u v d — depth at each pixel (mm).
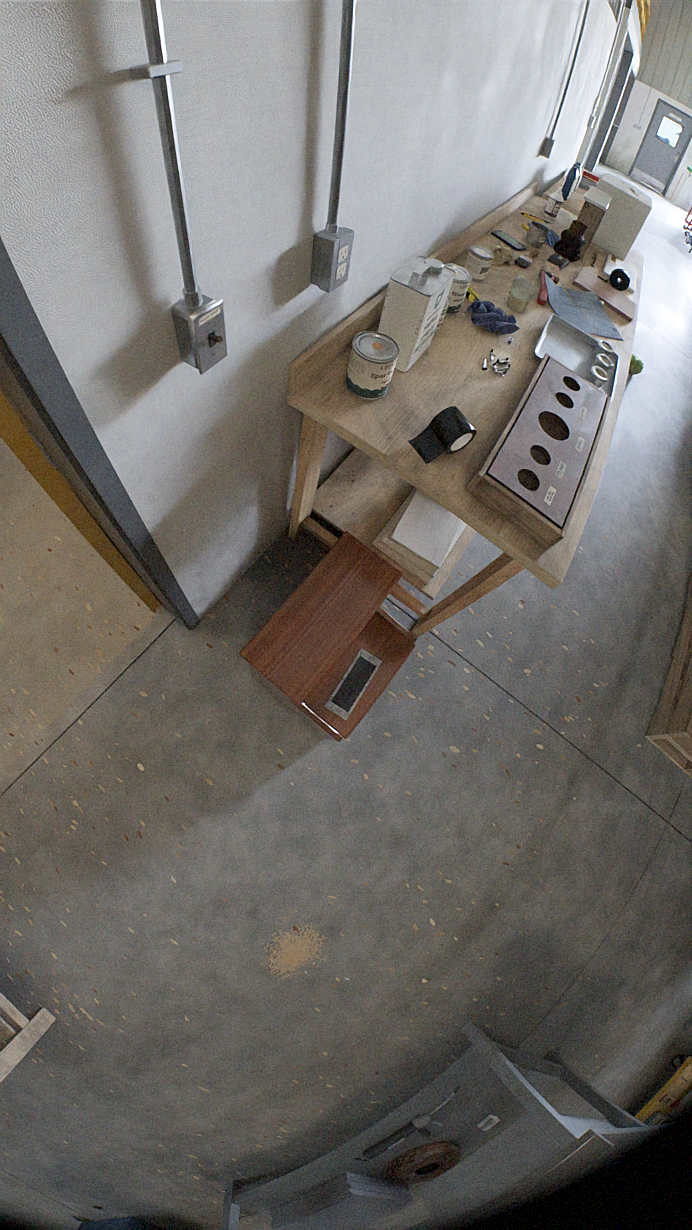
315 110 459
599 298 1187
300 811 1281
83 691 1504
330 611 1053
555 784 1220
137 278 471
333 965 995
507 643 1502
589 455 792
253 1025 882
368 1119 576
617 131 4821
